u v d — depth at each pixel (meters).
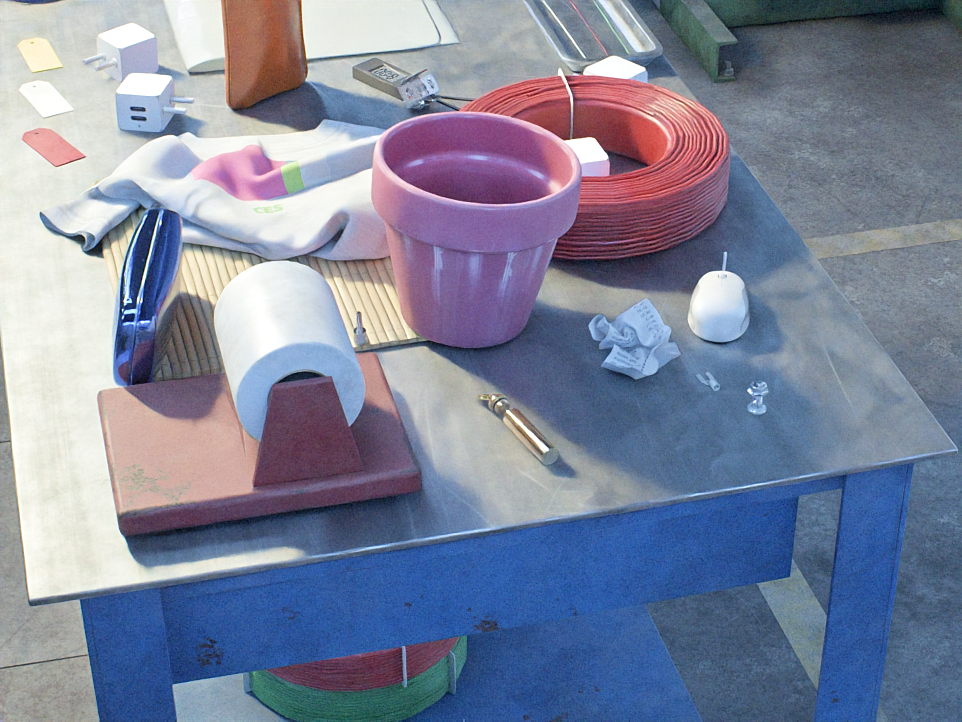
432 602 1.373
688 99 1.648
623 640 2.007
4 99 1.714
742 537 1.431
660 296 1.486
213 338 1.407
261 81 1.708
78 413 1.332
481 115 1.443
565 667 1.970
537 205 1.342
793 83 3.649
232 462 1.259
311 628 1.352
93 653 1.243
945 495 2.637
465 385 1.380
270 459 1.232
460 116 1.441
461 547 1.297
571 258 1.516
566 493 1.284
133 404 1.307
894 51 3.783
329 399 1.223
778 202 3.277
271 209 1.546
